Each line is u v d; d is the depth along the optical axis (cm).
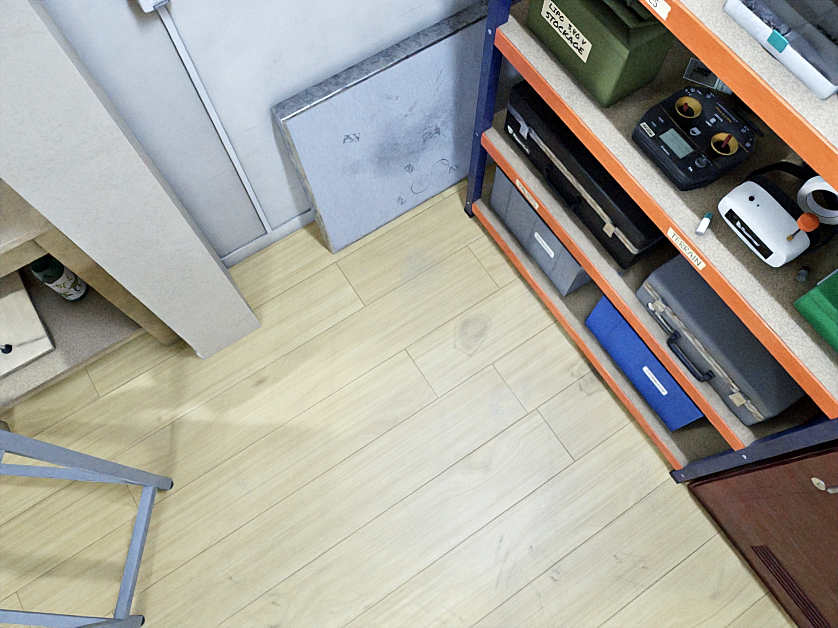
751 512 155.1
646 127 123.2
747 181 119.0
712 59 92.2
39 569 176.4
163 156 153.7
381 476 185.5
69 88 96.7
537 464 186.9
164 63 132.7
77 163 109.0
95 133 106.1
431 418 191.7
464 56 177.9
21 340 179.2
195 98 144.9
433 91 181.1
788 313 114.2
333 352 199.3
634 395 184.1
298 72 156.8
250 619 171.9
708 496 171.3
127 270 140.5
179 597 173.8
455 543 178.9
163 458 187.4
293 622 171.6
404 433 190.1
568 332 195.4
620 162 125.9
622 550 178.3
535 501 183.0
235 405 193.1
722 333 138.1
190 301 165.9
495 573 176.1
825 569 139.6
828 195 121.5
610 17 117.3
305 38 149.2
